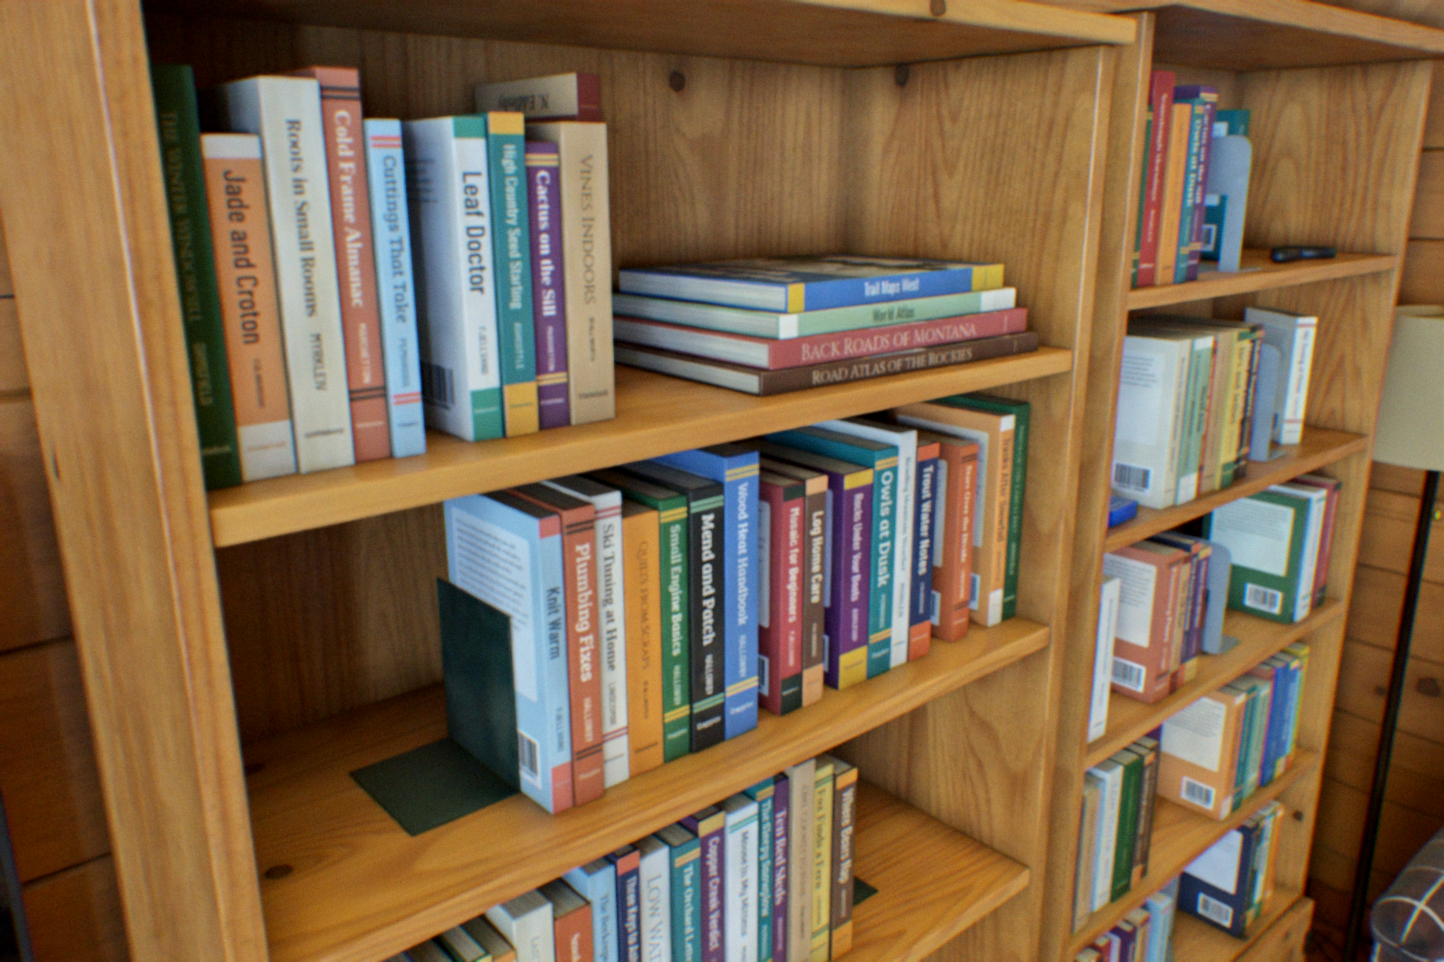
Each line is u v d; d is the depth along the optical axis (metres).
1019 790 1.181
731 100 1.084
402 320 0.639
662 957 0.901
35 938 0.852
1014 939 1.224
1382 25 1.348
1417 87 1.587
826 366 0.862
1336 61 1.599
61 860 0.853
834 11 0.757
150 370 0.519
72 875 0.861
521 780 0.818
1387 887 2.671
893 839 1.241
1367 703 2.630
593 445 0.699
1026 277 1.062
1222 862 1.819
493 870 0.728
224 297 0.578
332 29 0.826
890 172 1.165
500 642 0.797
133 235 0.503
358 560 0.925
